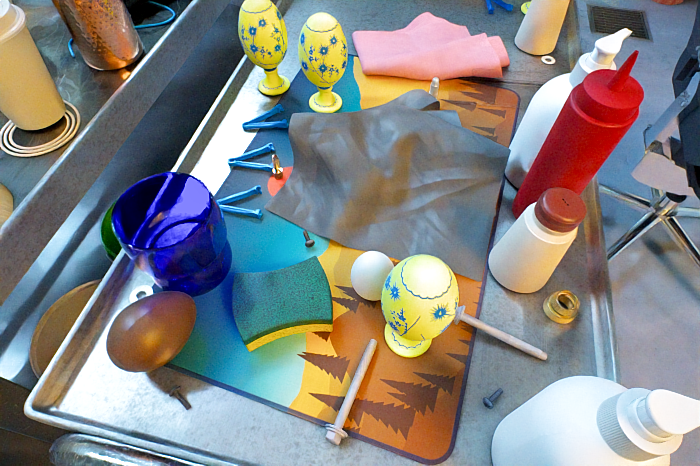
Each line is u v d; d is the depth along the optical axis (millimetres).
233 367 388
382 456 351
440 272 307
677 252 1447
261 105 591
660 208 1349
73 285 1341
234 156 536
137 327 346
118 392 376
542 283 427
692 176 1082
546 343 407
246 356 394
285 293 399
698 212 1374
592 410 250
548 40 649
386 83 619
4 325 1265
